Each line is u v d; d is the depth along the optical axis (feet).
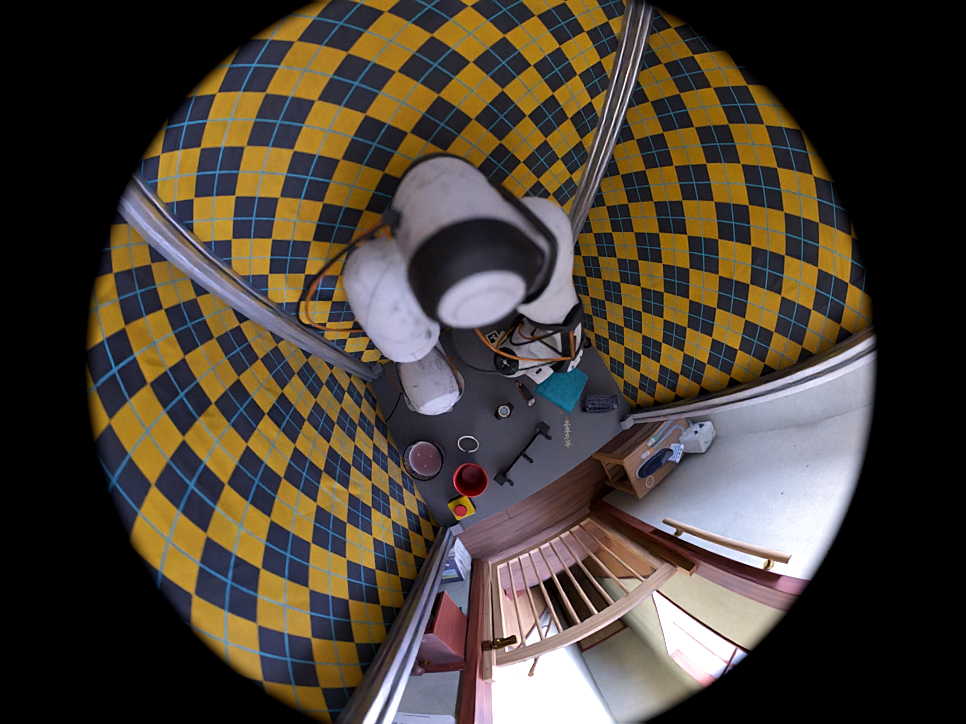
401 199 0.529
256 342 0.900
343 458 1.330
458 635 1.423
